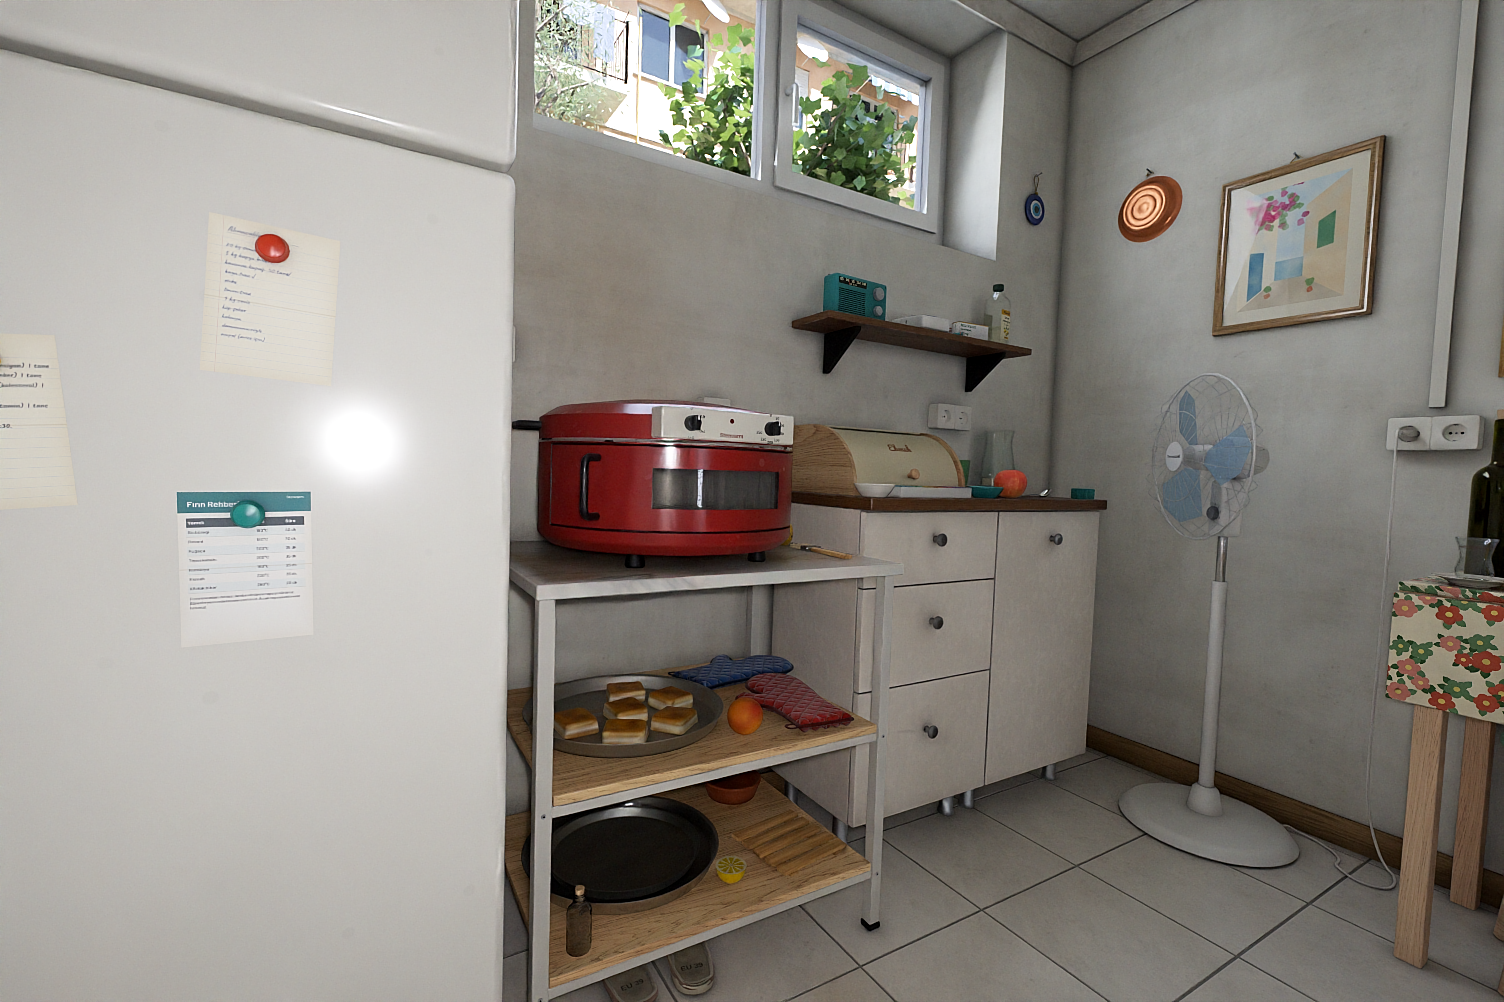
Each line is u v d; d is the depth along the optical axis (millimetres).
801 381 1830
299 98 654
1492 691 1158
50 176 568
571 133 1705
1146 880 1525
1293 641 1791
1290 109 1801
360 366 693
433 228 720
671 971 1178
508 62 750
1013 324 2268
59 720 591
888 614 1300
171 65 605
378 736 722
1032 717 1835
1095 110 2273
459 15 721
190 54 610
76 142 575
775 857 1302
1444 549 1544
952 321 2116
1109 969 1243
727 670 1532
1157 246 2096
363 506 702
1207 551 1971
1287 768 1801
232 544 647
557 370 1486
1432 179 1564
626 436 1068
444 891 767
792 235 1786
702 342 1666
